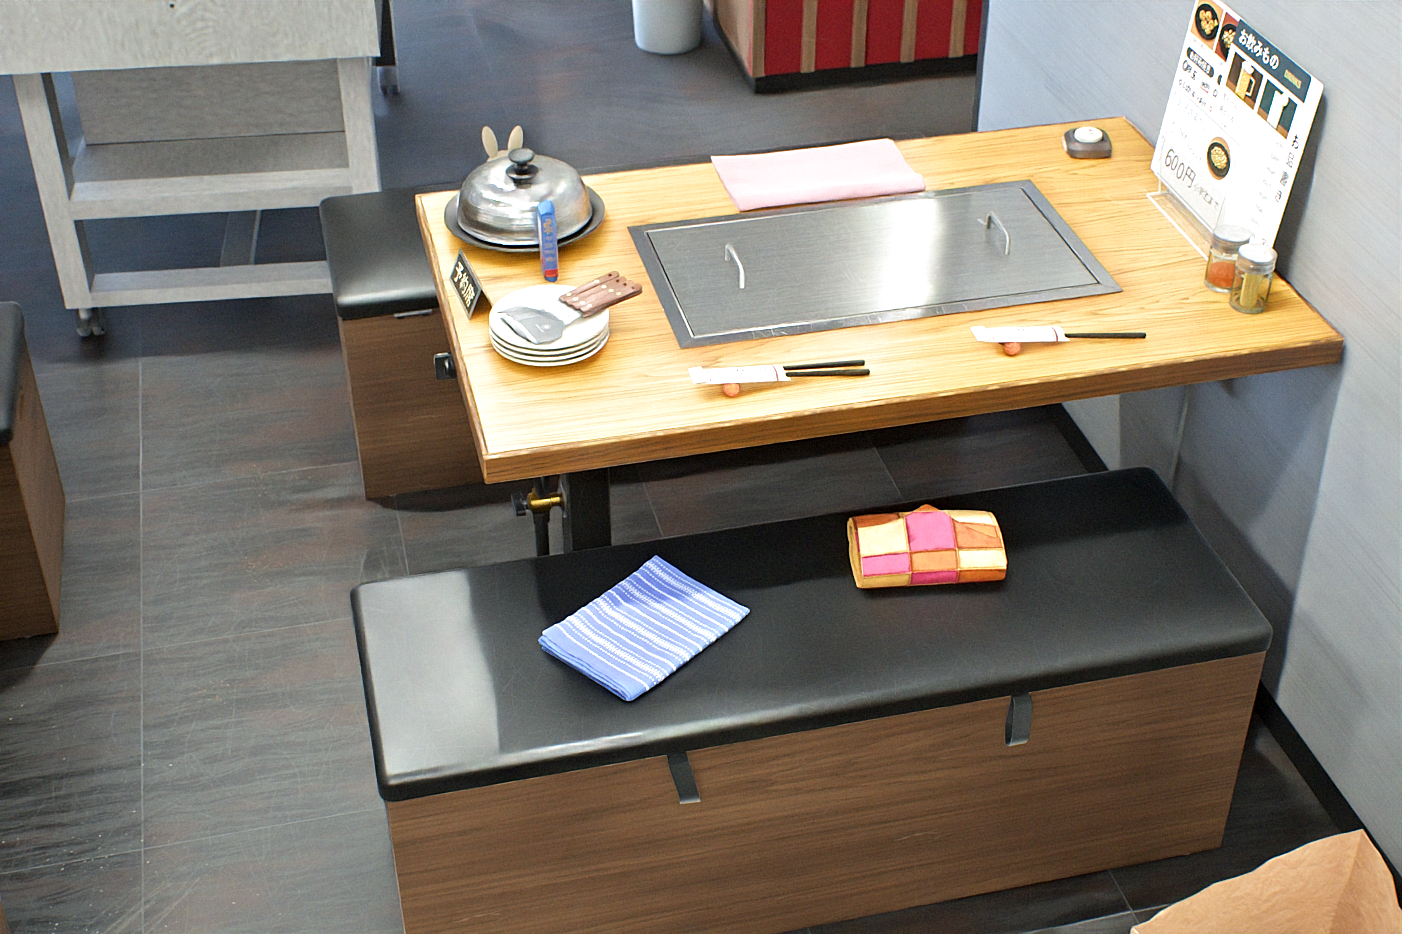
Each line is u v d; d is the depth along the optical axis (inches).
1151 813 103.81
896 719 94.65
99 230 166.91
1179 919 64.62
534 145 180.43
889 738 95.33
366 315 125.32
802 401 95.06
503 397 95.43
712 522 132.13
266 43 131.58
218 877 105.65
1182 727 100.24
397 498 134.51
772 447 139.53
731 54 197.00
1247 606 98.65
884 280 104.54
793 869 99.40
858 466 137.55
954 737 96.44
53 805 110.18
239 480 136.33
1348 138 97.31
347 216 133.68
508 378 96.86
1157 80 117.43
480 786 90.03
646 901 98.10
